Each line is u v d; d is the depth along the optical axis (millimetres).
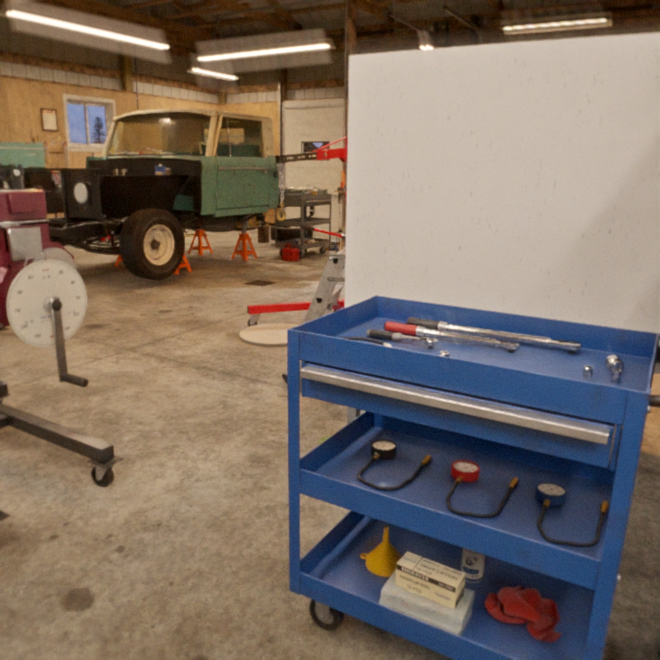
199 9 11111
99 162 7134
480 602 1523
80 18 9127
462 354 1423
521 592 1458
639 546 1979
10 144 8220
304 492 1461
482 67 1680
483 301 1835
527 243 1729
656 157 1515
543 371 1311
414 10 9889
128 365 3714
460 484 1517
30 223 1846
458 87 1726
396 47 10189
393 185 1893
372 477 1546
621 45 1499
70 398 3174
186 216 6792
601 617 1137
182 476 2398
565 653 1357
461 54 1701
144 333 4424
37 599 1692
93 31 7322
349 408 2193
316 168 11303
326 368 1343
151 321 4766
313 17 10718
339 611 1576
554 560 1164
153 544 1960
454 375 1187
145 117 7176
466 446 1707
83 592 1727
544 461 1597
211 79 12013
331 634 1591
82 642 1542
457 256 1844
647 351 1405
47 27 8833
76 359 3811
